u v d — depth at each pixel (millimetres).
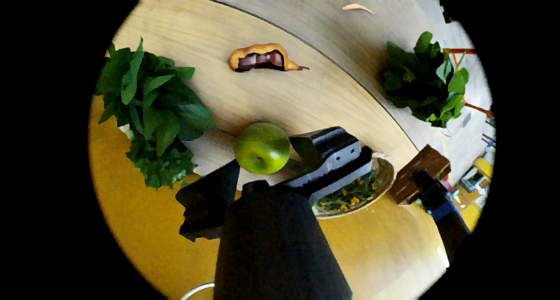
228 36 107
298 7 94
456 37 455
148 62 71
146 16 66
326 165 71
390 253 316
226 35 106
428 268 276
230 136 186
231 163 128
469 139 1286
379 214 518
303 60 128
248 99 154
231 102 155
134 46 83
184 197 68
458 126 1086
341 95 153
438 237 650
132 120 73
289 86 146
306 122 176
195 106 112
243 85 143
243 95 150
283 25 105
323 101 158
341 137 78
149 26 76
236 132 182
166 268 86
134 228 93
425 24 83
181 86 108
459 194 2691
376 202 607
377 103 159
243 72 133
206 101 151
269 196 51
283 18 101
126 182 127
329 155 69
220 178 100
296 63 130
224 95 148
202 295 85
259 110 164
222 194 94
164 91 95
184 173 180
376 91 149
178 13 78
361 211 472
